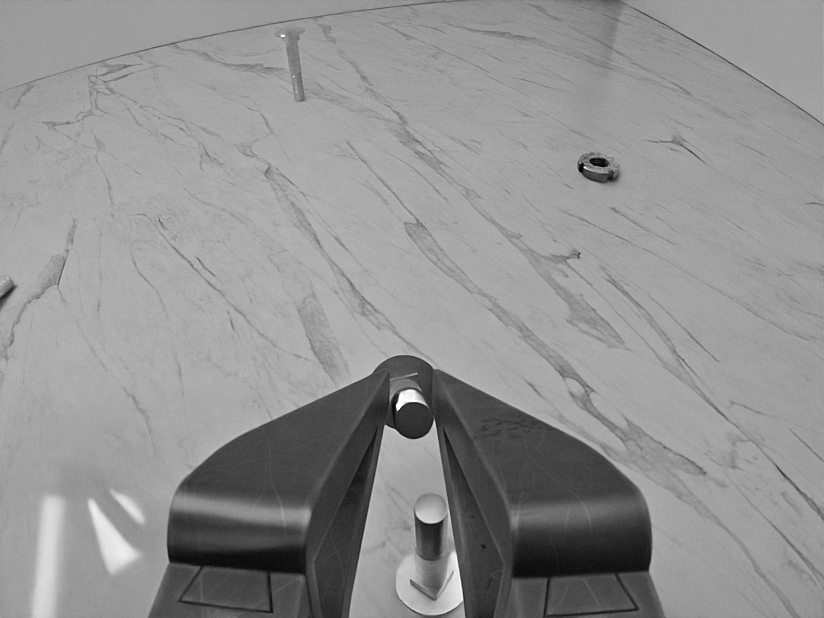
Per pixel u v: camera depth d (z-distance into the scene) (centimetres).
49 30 54.5
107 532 19.6
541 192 34.4
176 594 6.4
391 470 21.5
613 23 59.7
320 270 29.9
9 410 23.7
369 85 47.1
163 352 26.1
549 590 6.6
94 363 25.8
